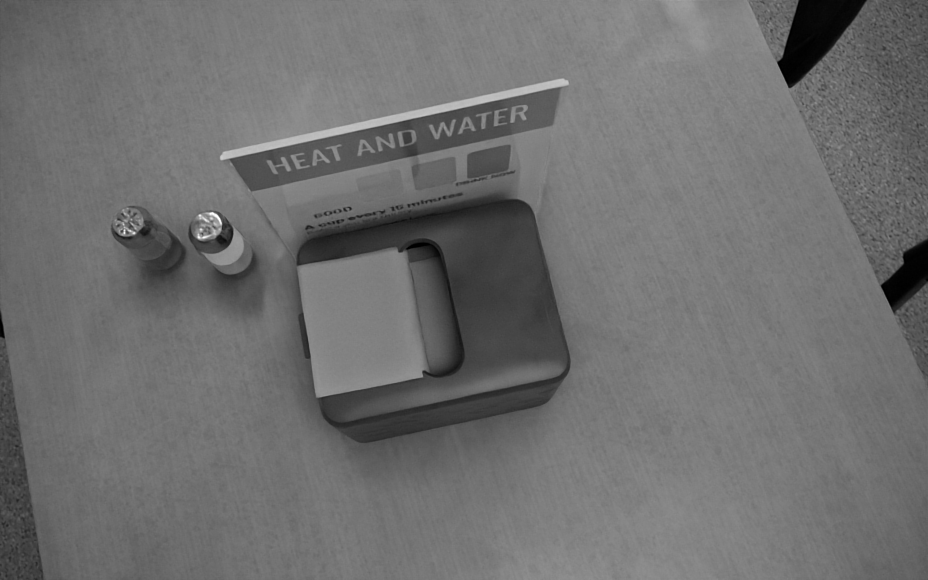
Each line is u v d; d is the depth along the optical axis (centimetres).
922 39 168.5
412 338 63.1
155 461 75.7
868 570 72.2
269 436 76.2
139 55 87.1
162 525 74.2
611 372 77.3
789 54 100.0
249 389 77.4
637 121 84.2
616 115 84.4
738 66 85.7
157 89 86.0
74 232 81.9
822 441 75.3
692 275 79.7
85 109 85.5
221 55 87.0
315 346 63.1
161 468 75.5
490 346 62.9
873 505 73.7
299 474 75.2
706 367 77.3
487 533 73.6
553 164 83.0
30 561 143.8
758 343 77.8
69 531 74.2
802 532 73.2
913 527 73.1
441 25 87.5
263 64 86.6
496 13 87.8
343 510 74.3
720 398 76.5
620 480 74.6
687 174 82.5
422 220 65.8
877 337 77.8
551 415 76.3
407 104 85.1
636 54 86.2
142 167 83.6
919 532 73.0
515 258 64.7
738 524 73.4
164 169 83.5
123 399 77.3
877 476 74.4
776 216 81.2
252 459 75.6
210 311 79.5
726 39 86.5
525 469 75.0
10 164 84.0
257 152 51.7
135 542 73.8
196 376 77.8
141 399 77.3
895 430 75.4
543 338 63.0
